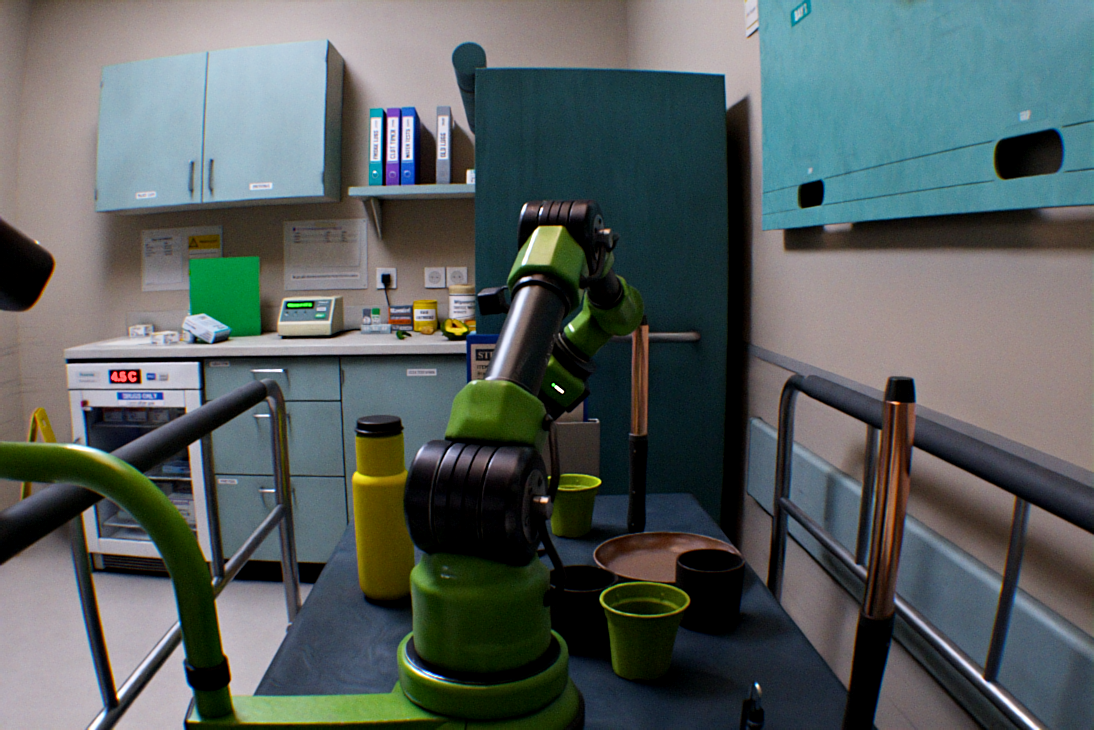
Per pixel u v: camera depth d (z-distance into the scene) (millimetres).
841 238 1212
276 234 3330
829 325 1277
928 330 938
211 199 2969
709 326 1711
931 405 932
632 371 1252
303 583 2957
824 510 1227
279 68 2916
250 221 3318
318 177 2978
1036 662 627
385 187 3019
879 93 953
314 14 3214
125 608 2580
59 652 2173
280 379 2809
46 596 2586
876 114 968
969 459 654
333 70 3045
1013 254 736
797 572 1405
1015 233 729
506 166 1653
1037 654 628
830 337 1274
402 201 3336
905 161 897
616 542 1203
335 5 3213
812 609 1317
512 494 490
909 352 993
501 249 1674
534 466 522
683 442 1739
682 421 1734
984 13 676
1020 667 653
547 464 1575
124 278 3321
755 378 1689
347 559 1189
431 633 508
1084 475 609
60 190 3253
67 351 2735
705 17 1972
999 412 772
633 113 1649
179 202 2964
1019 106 640
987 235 786
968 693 746
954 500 862
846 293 1202
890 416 552
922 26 813
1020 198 656
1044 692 605
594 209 671
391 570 1018
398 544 1019
